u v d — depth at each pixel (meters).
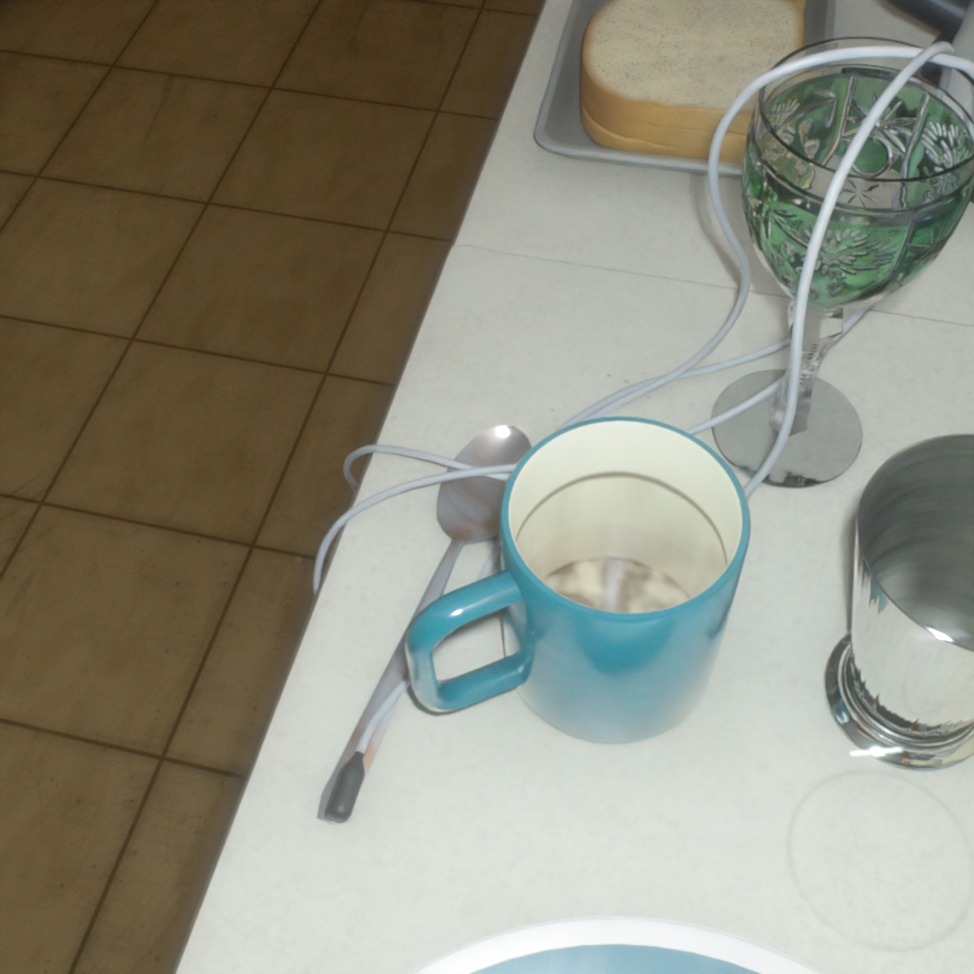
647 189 0.647
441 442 0.554
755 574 0.510
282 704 0.482
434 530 0.527
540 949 0.390
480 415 0.563
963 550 0.448
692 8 0.670
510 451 0.543
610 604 0.496
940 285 0.602
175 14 2.307
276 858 0.446
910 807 0.451
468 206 0.646
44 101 2.167
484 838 0.449
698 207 0.638
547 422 0.559
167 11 2.313
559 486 0.455
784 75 0.412
